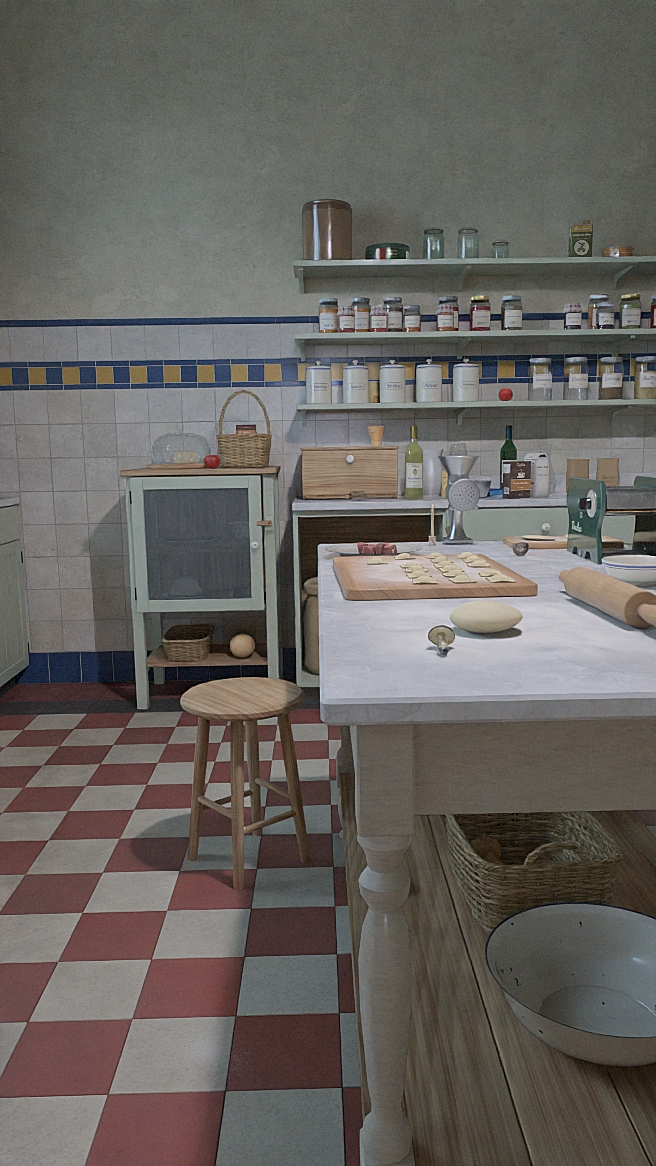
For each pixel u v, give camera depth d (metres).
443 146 3.807
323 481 3.683
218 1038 1.635
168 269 3.863
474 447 4.007
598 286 3.914
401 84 3.764
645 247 3.892
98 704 3.787
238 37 3.721
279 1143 1.387
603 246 3.887
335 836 2.472
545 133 3.808
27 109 3.748
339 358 3.932
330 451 3.664
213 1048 1.608
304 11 3.711
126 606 4.089
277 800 2.730
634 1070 1.252
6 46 3.708
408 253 3.705
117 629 4.105
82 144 3.775
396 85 3.765
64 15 3.693
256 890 2.179
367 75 3.756
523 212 3.857
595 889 1.581
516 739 1.009
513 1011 1.306
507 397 3.748
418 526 4.035
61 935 1.991
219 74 3.743
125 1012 1.715
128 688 4.032
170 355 3.914
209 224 3.837
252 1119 1.437
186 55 3.728
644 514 2.023
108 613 4.092
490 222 3.861
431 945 1.572
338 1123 1.426
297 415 3.968
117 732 3.409
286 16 3.712
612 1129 1.146
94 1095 1.496
